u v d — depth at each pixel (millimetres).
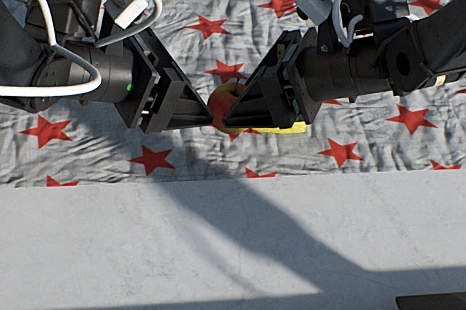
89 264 1061
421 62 929
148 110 1038
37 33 964
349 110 1316
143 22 912
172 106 1034
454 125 1308
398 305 1003
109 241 1090
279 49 1126
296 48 1082
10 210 1116
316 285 1063
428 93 1362
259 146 1241
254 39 1434
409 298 1009
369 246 1117
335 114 1306
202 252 1088
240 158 1219
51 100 937
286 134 1264
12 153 1192
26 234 1088
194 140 1240
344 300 1049
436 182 1215
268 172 1203
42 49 903
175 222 1122
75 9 947
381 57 1014
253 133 1261
